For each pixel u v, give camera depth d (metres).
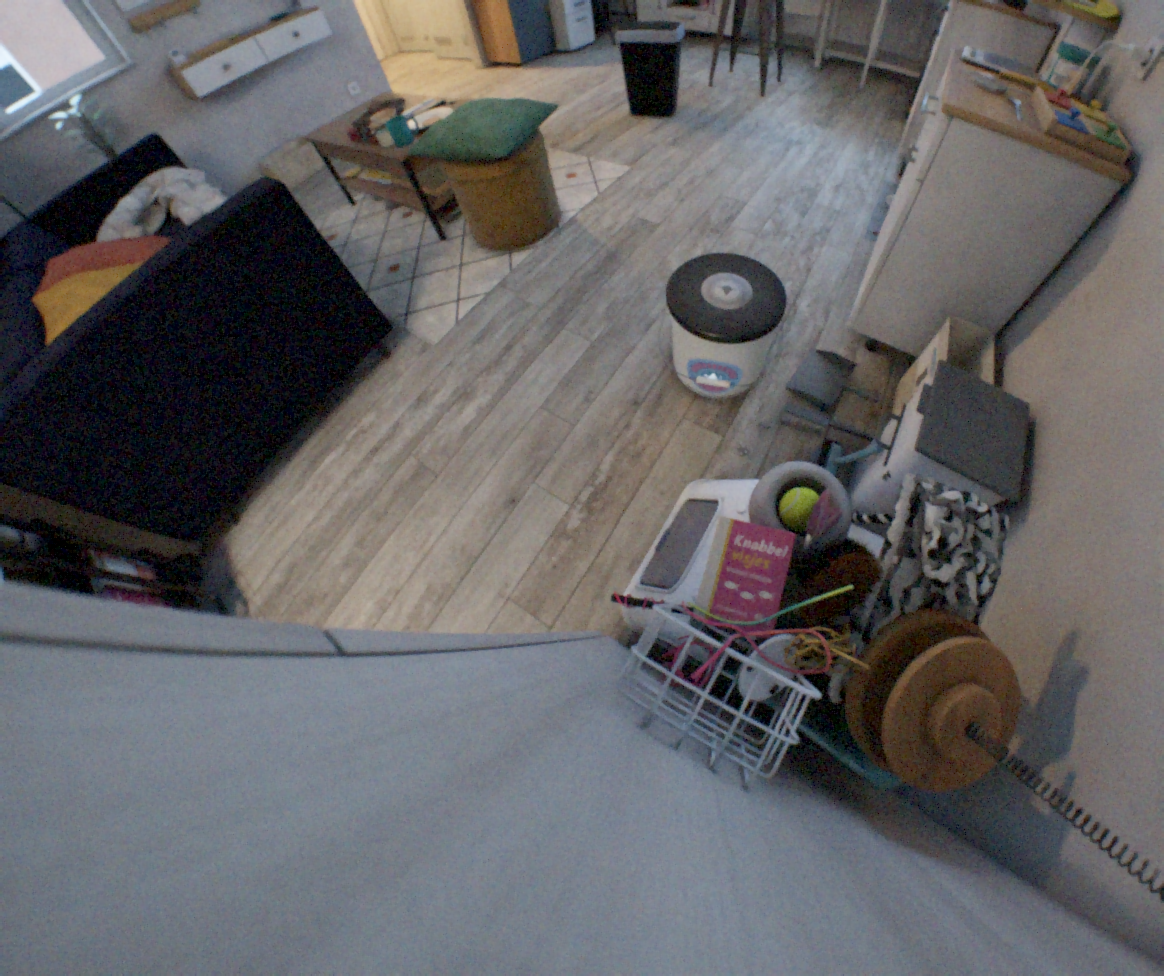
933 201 0.812
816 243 1.593
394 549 0.961
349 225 1.777
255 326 0.825
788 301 1.414
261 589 0.878
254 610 0.847
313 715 0.087
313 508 1.013
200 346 0.720
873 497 0.827
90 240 1.139
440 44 3.273
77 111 1.099
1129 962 0.120
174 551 0.852
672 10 3.132
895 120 2.334
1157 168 0.491
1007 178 0.689
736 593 0.422
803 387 1.217
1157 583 0.302
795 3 2.807
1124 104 0.621
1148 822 0.192
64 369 0.490
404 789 0.085
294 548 0.947
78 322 0.526
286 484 1.050
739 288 1.016
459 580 0.925
